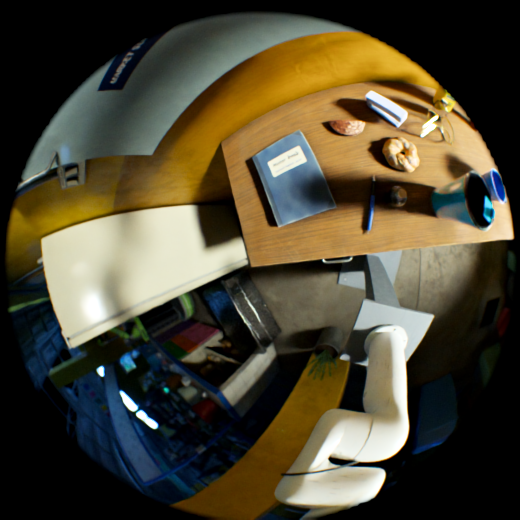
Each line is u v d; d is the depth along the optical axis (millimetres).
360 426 113
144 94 73
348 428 117
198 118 286
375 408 148
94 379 3073
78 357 1398
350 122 221
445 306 621
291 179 355
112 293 598
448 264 574
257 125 358
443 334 630
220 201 1265
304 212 366
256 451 528
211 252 1203
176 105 127
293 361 1672
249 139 389
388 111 139
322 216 361
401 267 835
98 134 83
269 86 213
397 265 842
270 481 271
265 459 456
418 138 144
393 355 217
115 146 138
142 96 75
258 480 284
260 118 344
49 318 1658
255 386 1407
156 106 109
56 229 292
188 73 72
